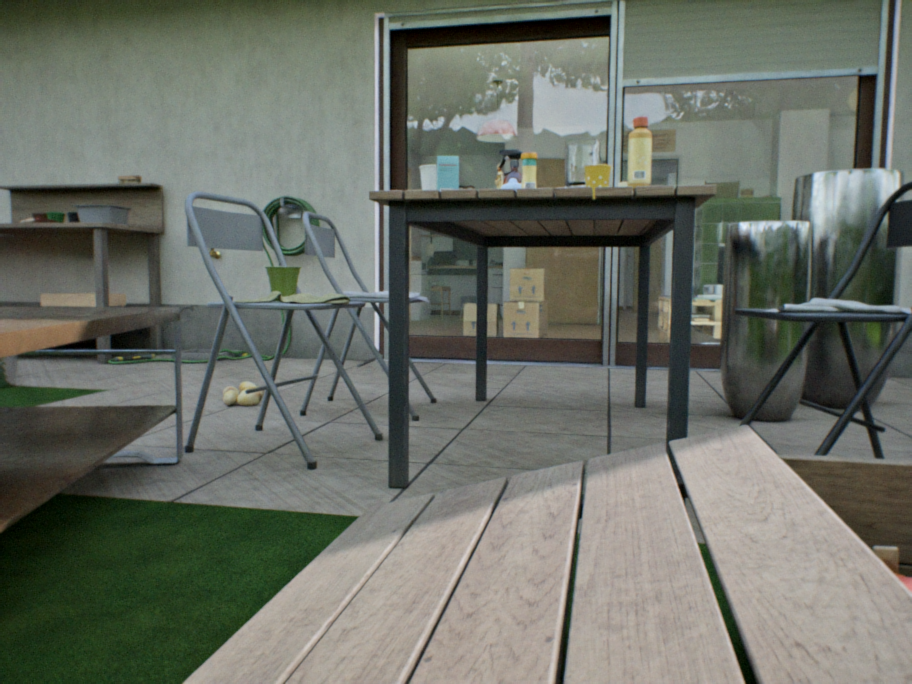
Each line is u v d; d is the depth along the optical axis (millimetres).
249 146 4858
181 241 5016
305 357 4892
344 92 4693
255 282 4926
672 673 467
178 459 2068
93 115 5081
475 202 1767
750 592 547
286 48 4751
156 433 2489
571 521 831
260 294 4925
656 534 718
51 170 5184
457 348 4854
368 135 4682
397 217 1797
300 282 4858
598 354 4664
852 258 2947
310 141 4767
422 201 1795
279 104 4791
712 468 888
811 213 3042
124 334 5165
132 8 4956
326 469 2034
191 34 4881
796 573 557
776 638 475
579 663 510
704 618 526
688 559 637
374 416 2831
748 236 2716
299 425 2642
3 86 5211
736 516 708
